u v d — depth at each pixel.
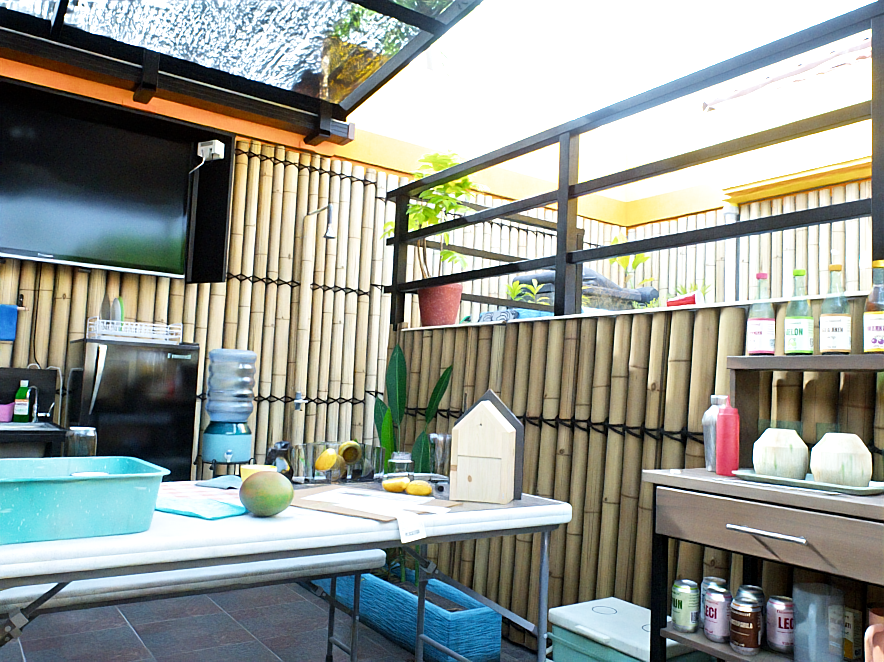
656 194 6.517
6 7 3.752
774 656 1.645
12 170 3.745
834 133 4.910
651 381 2.471
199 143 4.324
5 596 1.900
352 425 5.026
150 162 4.154
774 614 1.686
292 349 4.774
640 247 2.575
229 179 4.285
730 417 1.827
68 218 3.877
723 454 1.826
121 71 4.007
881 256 1.896
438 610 2.696
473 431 1.923
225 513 1.574
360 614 3.148
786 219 2.132
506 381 3.102
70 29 3.852
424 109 5.513
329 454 2.091
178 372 3.723
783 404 2.079
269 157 4.720
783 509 1.542
